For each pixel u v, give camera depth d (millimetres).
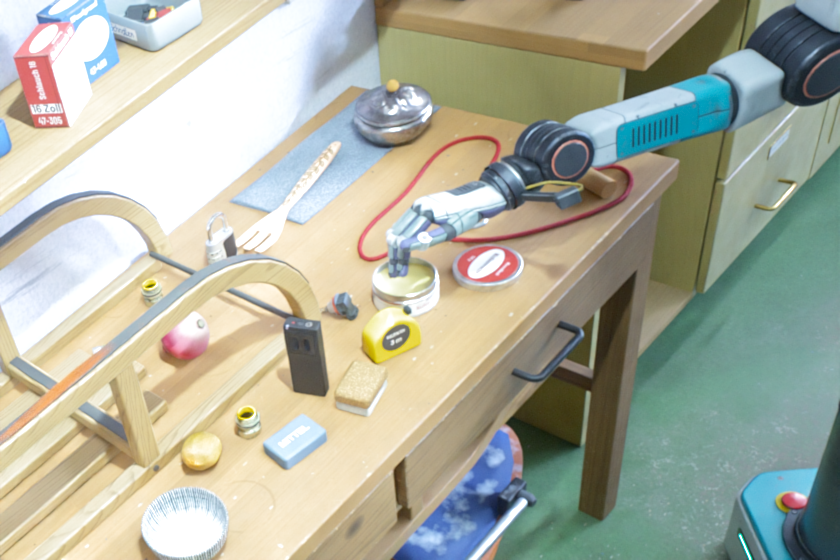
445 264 1448
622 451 1870
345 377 1310
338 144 1703
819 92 1240
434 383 1302
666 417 2087
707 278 2116
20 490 1390
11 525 1321
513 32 1636
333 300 1418
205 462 1289
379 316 1333
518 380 1407
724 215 2027
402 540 1630
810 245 2284
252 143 1760
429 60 1796
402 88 1650
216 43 1310
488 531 1821
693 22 1549
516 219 1468
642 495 1982
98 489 1349
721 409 2062
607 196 1441
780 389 2053
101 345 1550
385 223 1549
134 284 1611
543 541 1977
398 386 1317
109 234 1629
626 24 1549
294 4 1687
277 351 1396
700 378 2128
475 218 1274
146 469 1319
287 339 1297
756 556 1642
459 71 1762
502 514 1832
